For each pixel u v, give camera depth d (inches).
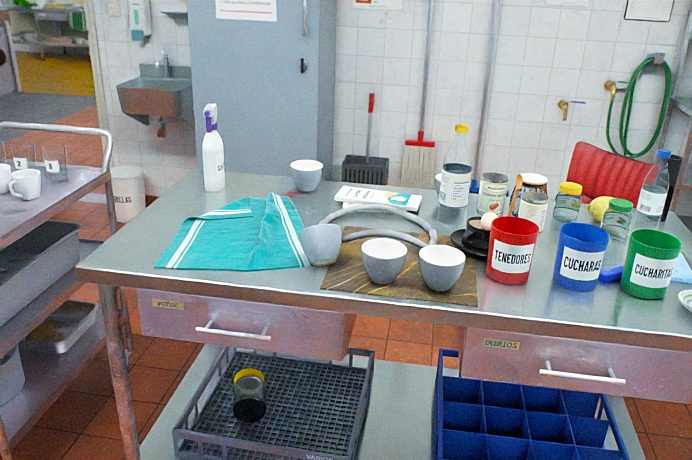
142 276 52.82
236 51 117.39
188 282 52.29
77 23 328.48
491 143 135.03
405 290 51.55
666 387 49.37
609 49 123.32
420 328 109.85
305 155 123.81
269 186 73.38
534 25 123.77
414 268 55.23
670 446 84.78
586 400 72.55
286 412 73.70
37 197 71.58
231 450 68.41
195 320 54.22
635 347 48.34
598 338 48.19
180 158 148.69
